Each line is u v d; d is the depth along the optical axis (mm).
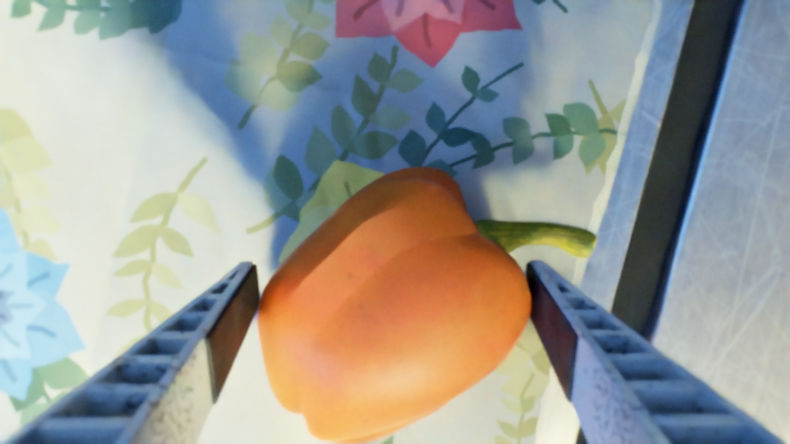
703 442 96
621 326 128
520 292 154
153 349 124
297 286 155
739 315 226
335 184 220
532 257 223
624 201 223
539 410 226
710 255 225
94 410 105
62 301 220
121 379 114
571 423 228
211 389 129
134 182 219
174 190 219
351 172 220
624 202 223
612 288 225
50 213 219
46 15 214
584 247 180
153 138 218
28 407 223
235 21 216
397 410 154
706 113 227
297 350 155
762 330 227
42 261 220
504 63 218
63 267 220
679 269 225
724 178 223
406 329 148
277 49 216
